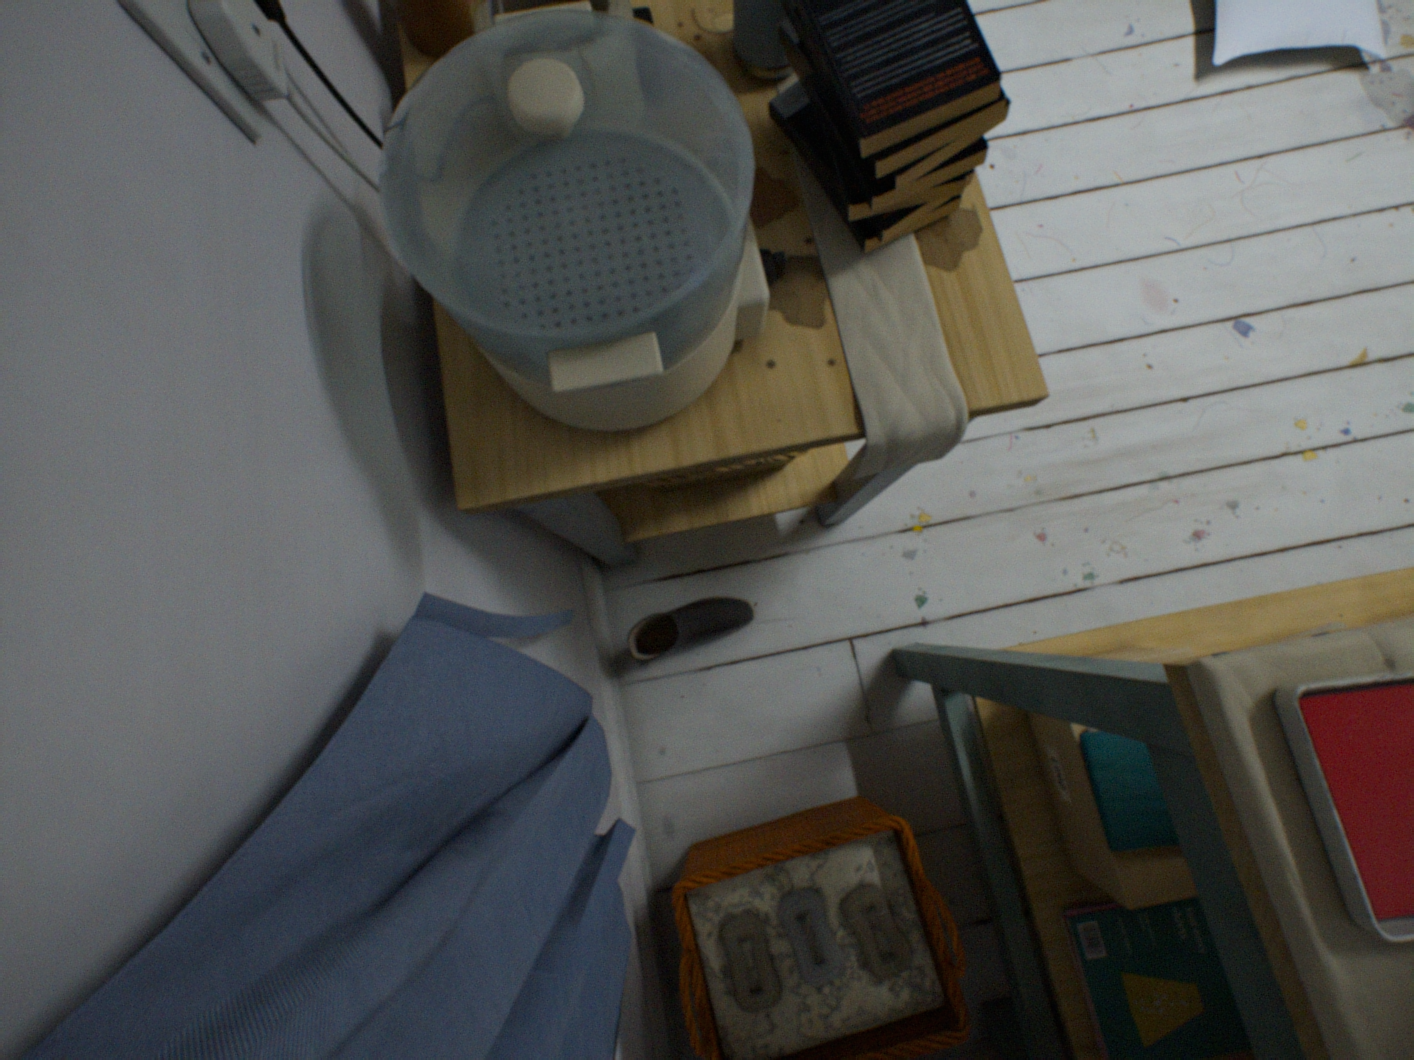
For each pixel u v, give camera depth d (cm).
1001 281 58.5
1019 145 151.5
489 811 40.8
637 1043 91.5
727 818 121.4
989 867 100.2
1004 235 146.6
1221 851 49.6
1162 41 157.4
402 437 52.0
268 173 40.2
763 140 61.8
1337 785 39.2
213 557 29.3
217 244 34.0
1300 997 40.5
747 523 133.1
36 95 25.6
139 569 25.4
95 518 24.0
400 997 27.9
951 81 43.8
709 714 125.4
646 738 124.5
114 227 27.7
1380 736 39.7
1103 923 95.3
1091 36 157.5
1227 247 145.5
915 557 131.4
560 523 77.7
